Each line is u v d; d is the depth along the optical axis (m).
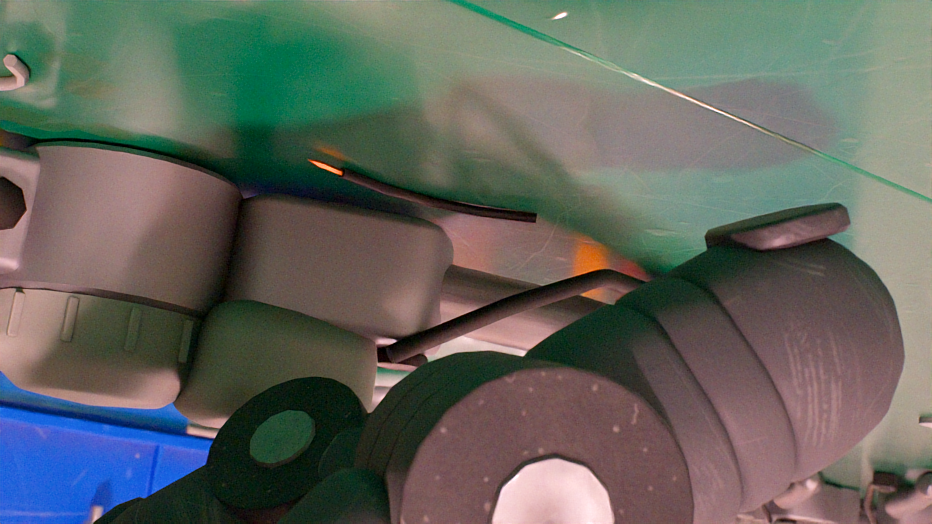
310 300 0.189
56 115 0.174
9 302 0.181
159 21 0.134
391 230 0.194
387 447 0.107
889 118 0.134
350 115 0.157
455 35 0.127
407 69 0.139
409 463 0.097
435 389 0.106
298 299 0.189
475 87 0.141
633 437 0.101
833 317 0.107
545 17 0.120
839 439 0.109
